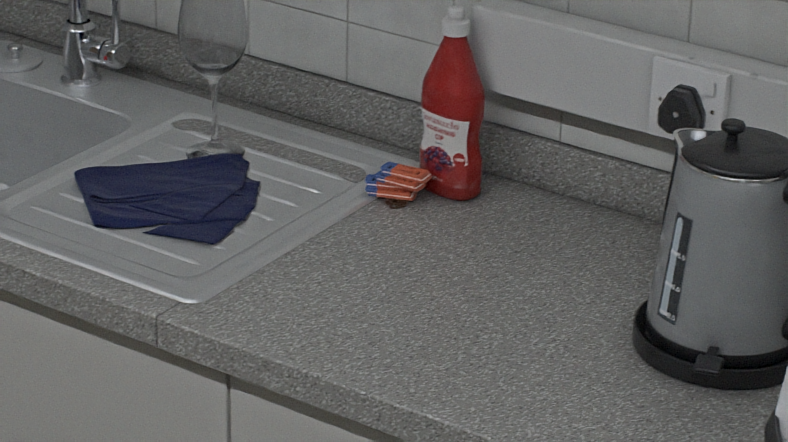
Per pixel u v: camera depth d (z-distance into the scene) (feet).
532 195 8.050
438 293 7.310
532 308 7.229
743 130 6.695
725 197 6.584
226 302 7.209
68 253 7.479
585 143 7.952
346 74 8.480
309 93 8.585
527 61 7.785
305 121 8.633
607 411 6.626
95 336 7.421
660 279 6.844
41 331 7.574
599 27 7.652
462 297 7.288
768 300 6.704
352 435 6.890
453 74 7.793
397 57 8.306
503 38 7.809
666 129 7.422
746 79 7.301
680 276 6.743
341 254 7.559
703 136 6.900
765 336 6.744
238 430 7.183
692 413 6.629
